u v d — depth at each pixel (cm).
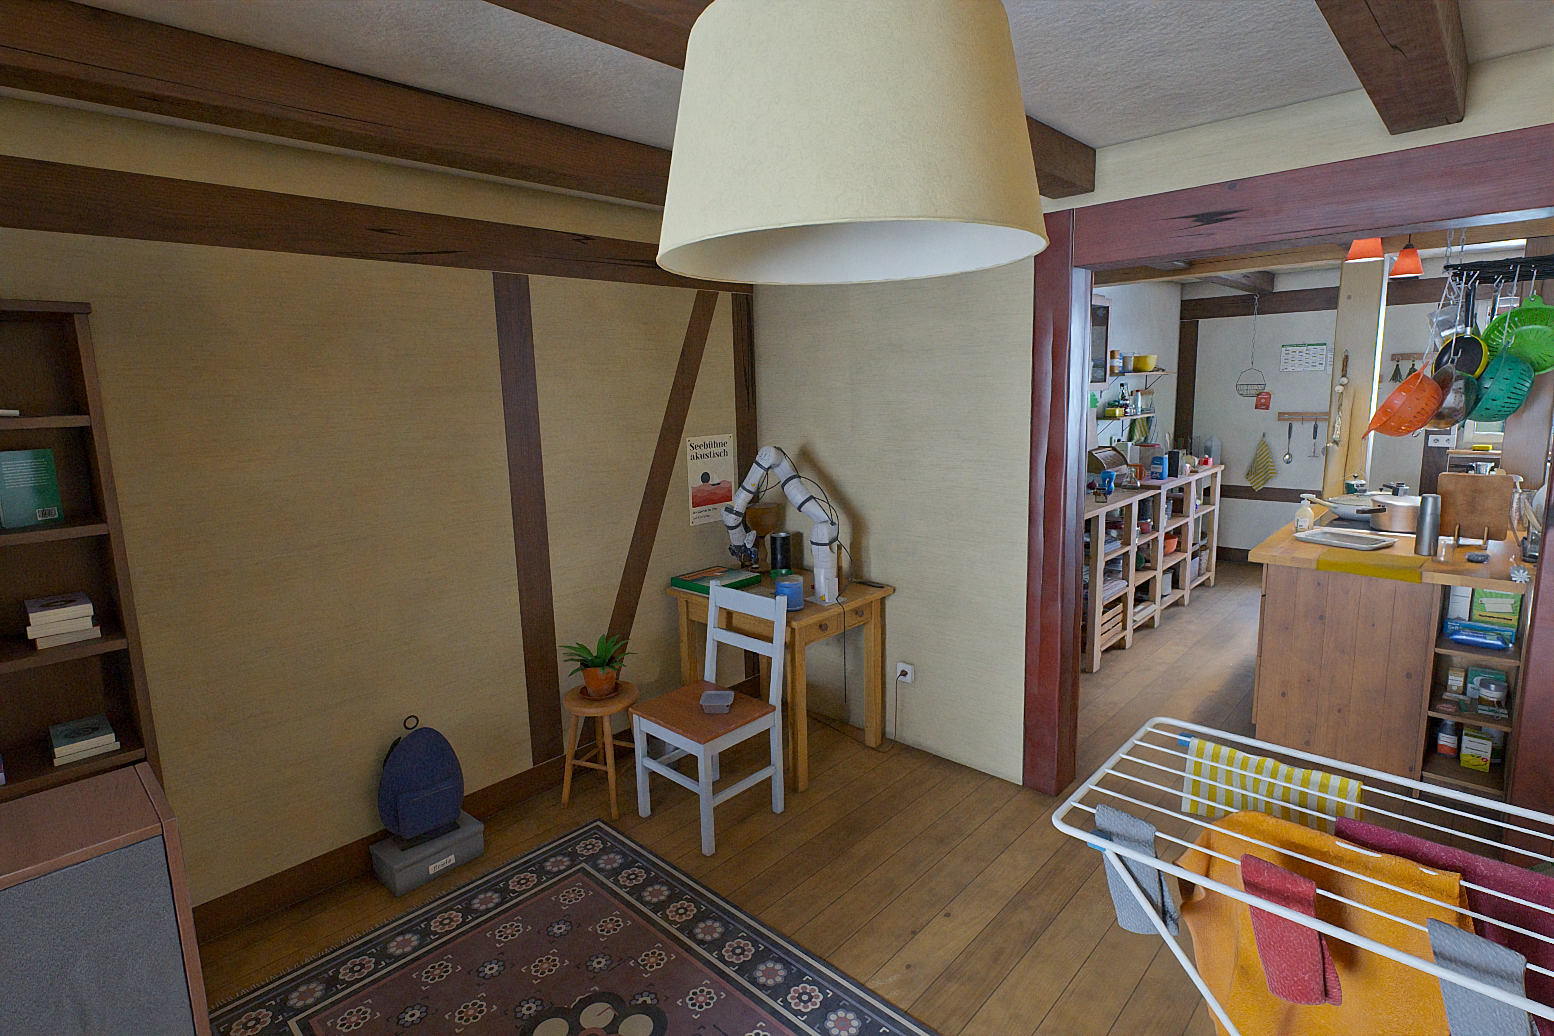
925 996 209.4
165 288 217.5
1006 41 57.5
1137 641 481.2
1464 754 299.2
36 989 90.6
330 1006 211.0
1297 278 614.1
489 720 300.4
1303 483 629.4
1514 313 284.8
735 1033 198.4
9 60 141.7
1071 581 298.5
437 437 276.3
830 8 51.9
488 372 288.0
